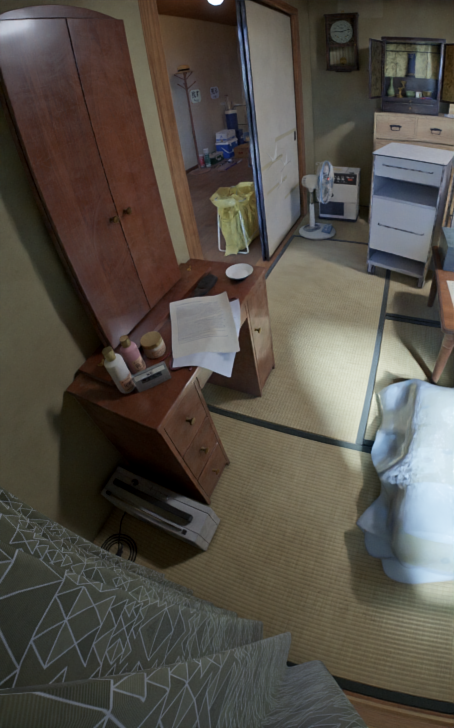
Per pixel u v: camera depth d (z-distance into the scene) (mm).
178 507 1029
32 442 804
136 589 329
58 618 121
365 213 3229
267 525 1108
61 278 859
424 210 1843
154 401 861
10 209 667
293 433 1422
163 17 3593
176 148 1243
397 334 1856
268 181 2317
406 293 2151
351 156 3120
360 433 1390
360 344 1821
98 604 153
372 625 798
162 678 70
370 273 2367
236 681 159
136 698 55
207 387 1663
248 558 1013
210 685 109
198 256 1563
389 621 799
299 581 938
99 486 1087
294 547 1036
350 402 1526
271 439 1407
